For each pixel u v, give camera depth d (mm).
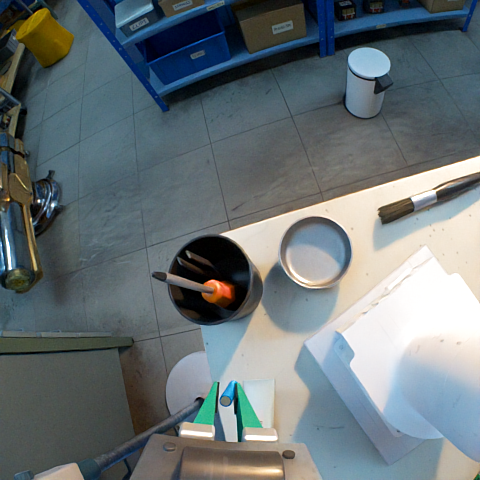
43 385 743
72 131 1721
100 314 1341
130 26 1019
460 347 127
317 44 1391
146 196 1423
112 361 1103
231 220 1275
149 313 1274
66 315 1396
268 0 1118
